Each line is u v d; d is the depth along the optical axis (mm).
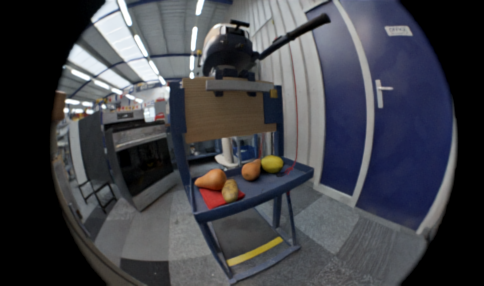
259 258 502
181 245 533
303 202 1015
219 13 2850
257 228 768
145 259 276
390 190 432
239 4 1885
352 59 581
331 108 926
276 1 911
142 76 6510
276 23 1167
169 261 361
